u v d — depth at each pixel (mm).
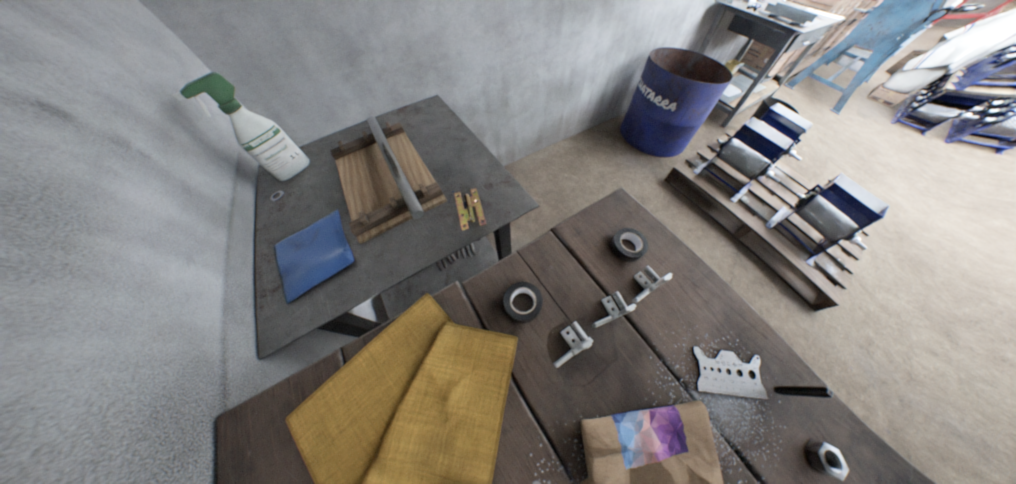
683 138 1614
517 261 369
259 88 692
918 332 1014
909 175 1699
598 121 1961
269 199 558
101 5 368
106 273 226
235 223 467
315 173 602
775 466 219
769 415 247
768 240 1204
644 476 215
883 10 1711
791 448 226
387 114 742
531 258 372
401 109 755
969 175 1691
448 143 651
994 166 1750
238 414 256
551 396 273
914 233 1360
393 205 480
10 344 168
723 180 1382
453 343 303
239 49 596
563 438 250
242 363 337
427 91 1035
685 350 294
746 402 256
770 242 1197
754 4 1489
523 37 1082
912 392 879
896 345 985
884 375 919
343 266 443
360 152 624
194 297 313
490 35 996
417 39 860
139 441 193
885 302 1107
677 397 266
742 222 1288
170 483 196
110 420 185
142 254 268
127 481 178
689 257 367
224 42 565
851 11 2431
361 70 834
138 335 228
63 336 185
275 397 269
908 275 1190
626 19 1308
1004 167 1738
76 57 297
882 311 1081
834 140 1958
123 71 344
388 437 242
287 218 523
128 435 189
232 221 461
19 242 191
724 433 243
